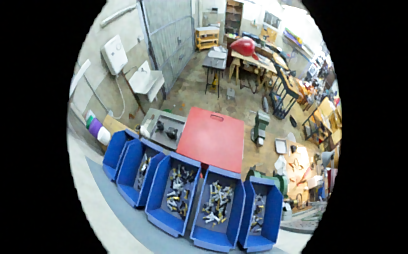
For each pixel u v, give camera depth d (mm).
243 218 175
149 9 917
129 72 1072
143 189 173
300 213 341
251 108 2184
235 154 595
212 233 174
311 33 1271
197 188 251
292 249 60
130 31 799
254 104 2248
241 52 1869
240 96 2358
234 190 242
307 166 641
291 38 2143
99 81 590
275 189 192
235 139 642
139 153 262
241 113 2108
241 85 2360
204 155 595
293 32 1905
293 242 83
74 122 138
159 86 1507
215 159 583
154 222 138
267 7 1931
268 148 788
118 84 924
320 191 399
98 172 134
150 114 1017
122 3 416
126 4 484
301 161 684
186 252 100
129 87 1153
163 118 985
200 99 2286
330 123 997
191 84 2548
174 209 209
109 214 69
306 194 499
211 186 240
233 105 2211
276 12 1866
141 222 120
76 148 80
